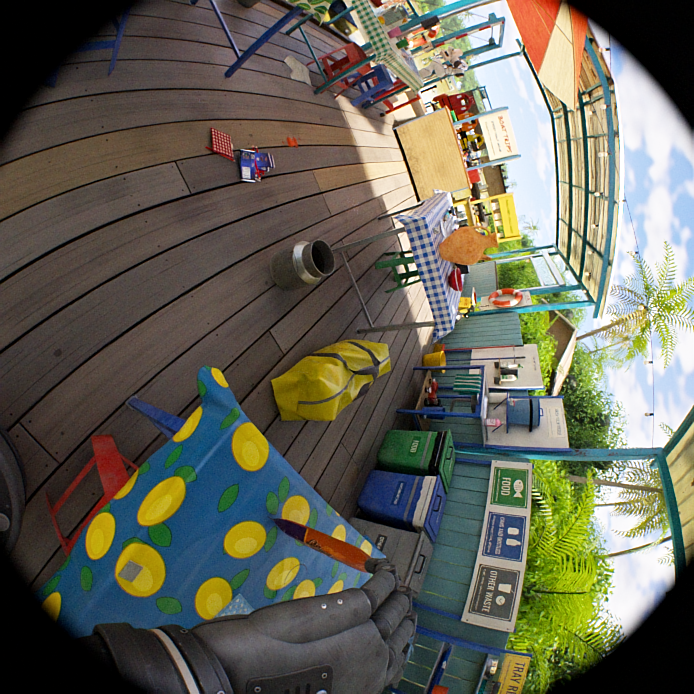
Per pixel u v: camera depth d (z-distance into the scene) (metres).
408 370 2.835
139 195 0.770
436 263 1.357
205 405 0.404
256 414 1.193
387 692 0.946
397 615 0.113
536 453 1.984
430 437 2.034
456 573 1.524
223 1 0.889
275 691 0.055
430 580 1.554
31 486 0.434
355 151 2.191
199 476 0.285
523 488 1.769
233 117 1.102
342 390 1.218
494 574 1.356
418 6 43.412
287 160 1.442
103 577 0.170
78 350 0.618
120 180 0.702
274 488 0.381
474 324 4.076
